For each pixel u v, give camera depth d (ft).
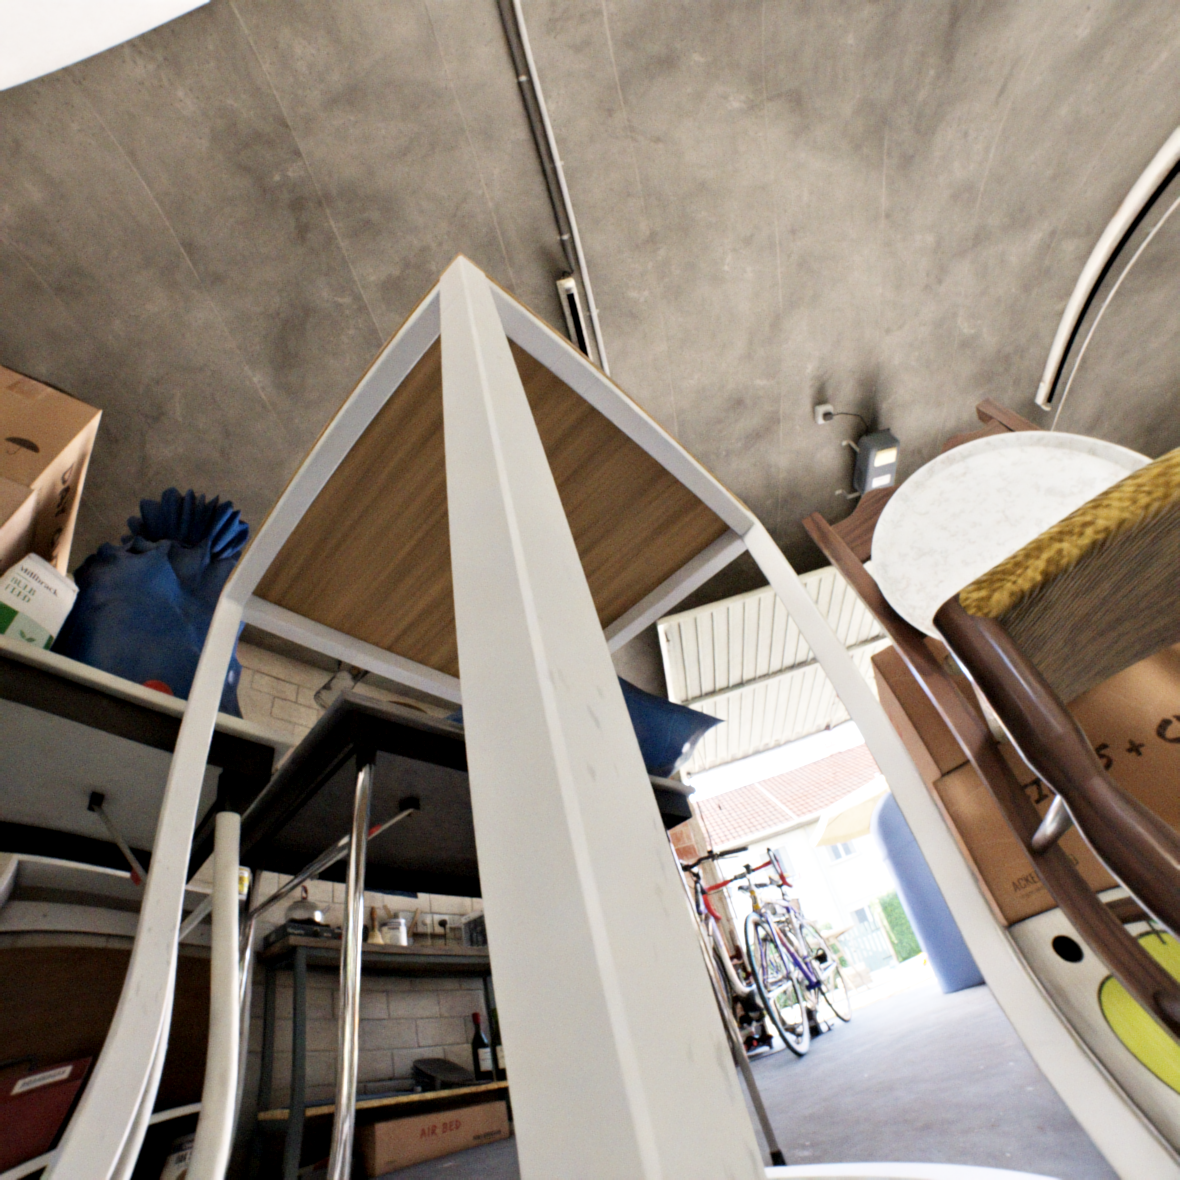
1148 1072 1.499
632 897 0.278
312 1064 5.334
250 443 6.504
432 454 1.753
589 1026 0.224
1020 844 1.648
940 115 4.828
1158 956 1.585
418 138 4.499
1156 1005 1.261
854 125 4.831
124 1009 0.933
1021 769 2.146
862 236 5.838
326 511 1.821
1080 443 2.113
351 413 1.513
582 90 4.391
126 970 4.724
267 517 1.789
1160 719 1.878
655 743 3.578
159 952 1.048
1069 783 0.806
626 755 0.367
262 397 6.127
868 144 4.989
